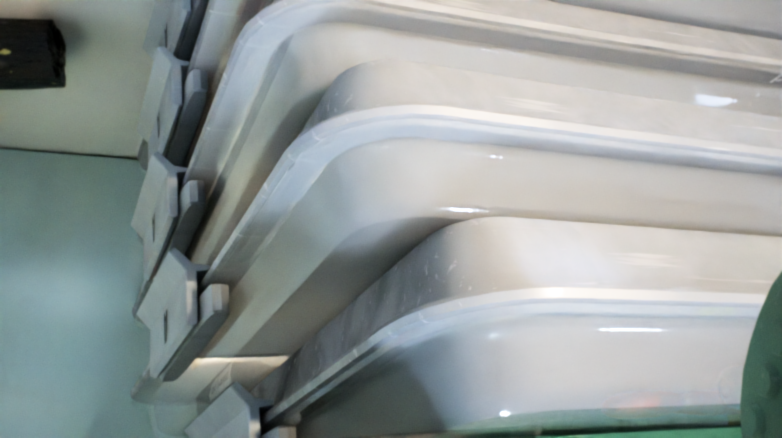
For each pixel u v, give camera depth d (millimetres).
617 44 212
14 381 366
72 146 414
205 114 322
